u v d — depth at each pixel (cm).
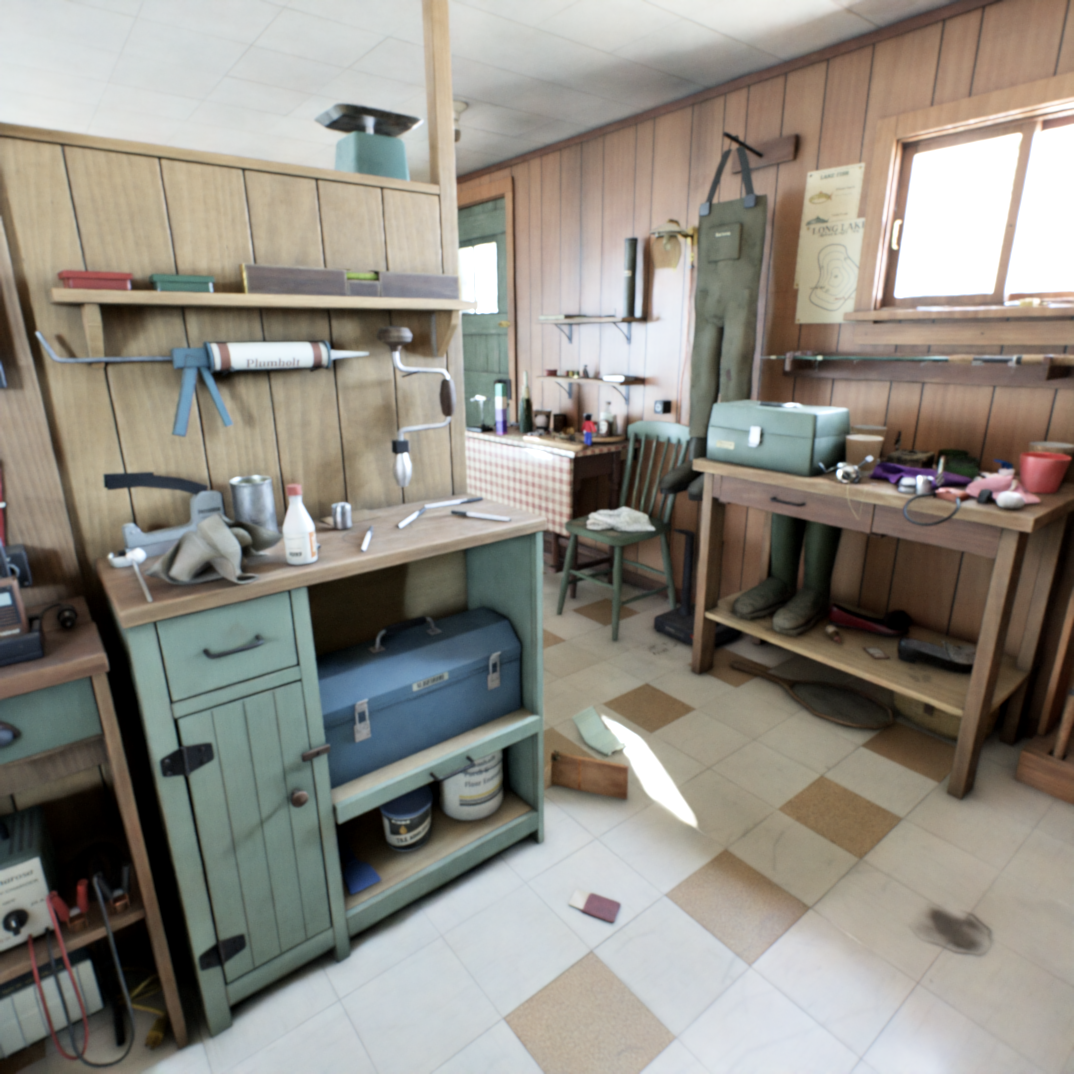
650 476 315.1
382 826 159.3
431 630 150.0
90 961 121.5
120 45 210.9
